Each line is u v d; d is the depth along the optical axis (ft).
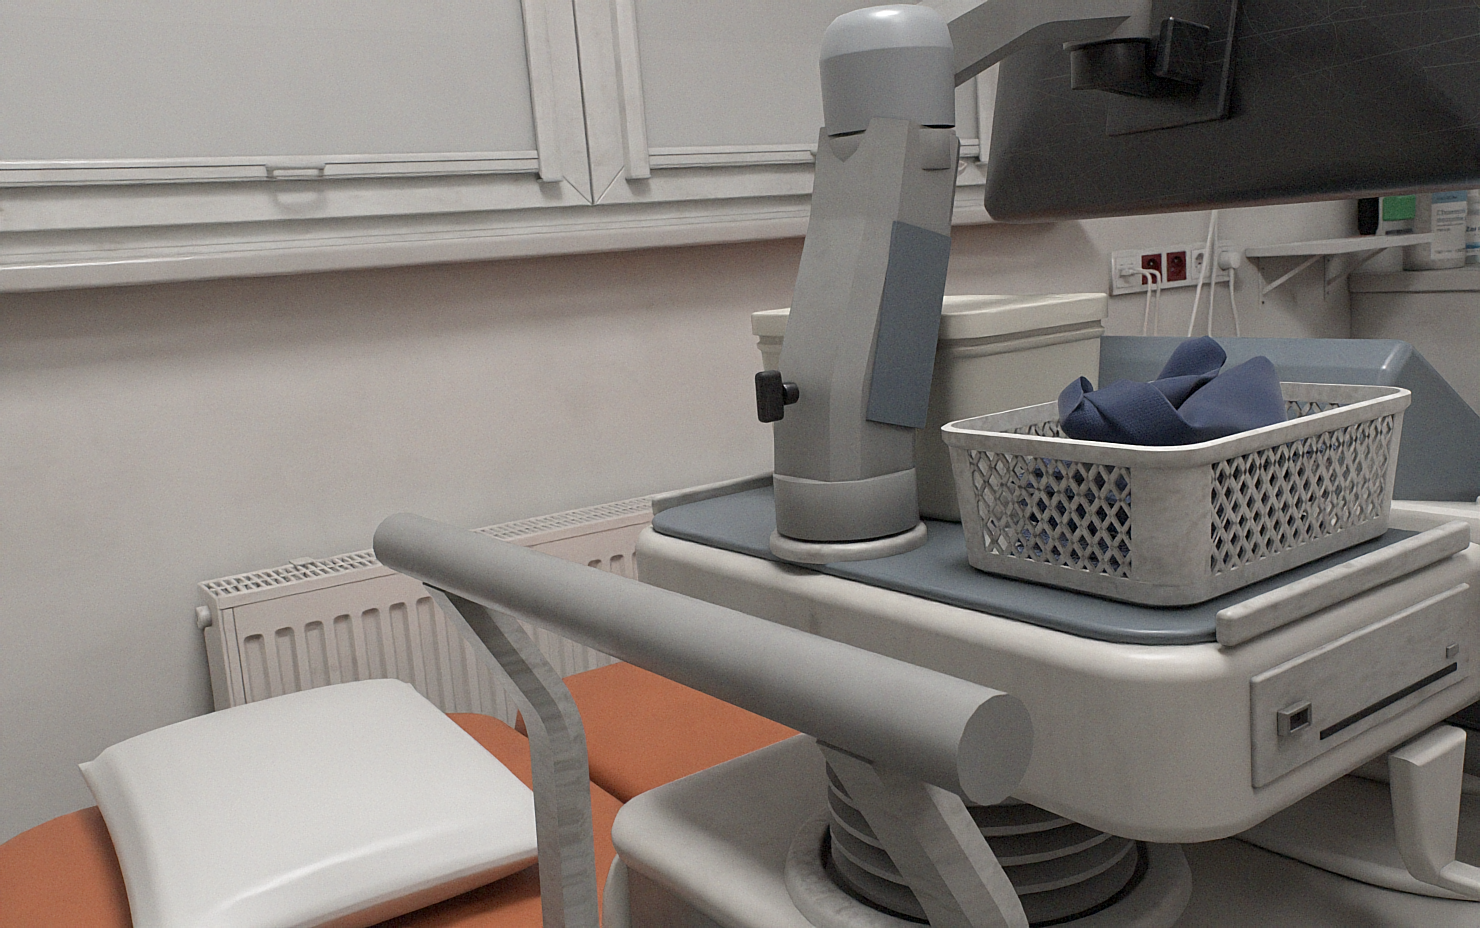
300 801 3.244
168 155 5.219
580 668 5.689
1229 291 8.555
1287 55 2.436
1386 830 2.420
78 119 5.040
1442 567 1.968
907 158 2.120
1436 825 1.935
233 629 4.845
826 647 1.445
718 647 1.549
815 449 2.143
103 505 4.966
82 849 3.766
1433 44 2.195
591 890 2.464
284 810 3.206
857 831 2.229
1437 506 2.153
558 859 2.428
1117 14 2.489
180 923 2.868
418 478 5.629
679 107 6.465
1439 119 2.188
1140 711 1.648
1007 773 1.280
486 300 5.720
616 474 6.163
